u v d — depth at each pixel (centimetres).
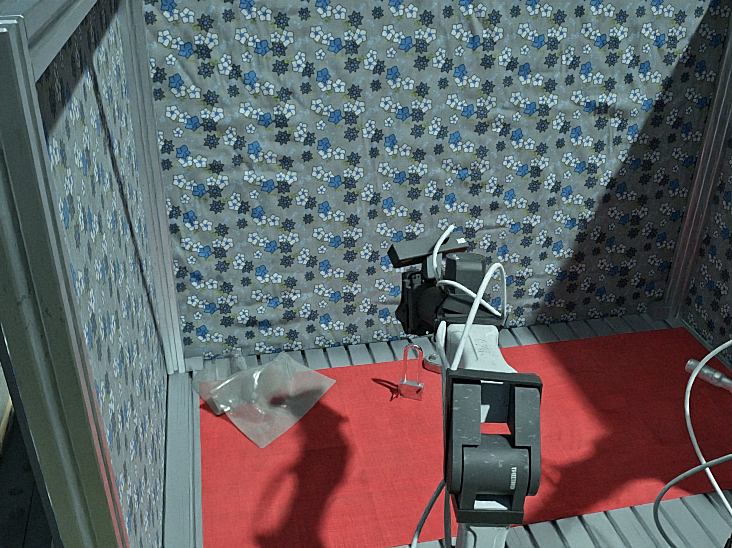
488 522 75.1
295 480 128.5
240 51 129.7
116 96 109.0
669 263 174.7
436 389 152.2
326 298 158.8
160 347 145.7
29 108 40.6
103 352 79.6
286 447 136.0
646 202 164.5
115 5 115.9
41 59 43.4
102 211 87.3
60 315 44.6
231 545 115.6
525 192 156.5
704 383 155.5
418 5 132.4
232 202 143.4
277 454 134.2
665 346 167.7
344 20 130.9
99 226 84.2
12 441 238.7
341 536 117.8
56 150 64.1
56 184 63.1
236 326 157.4
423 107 142.2
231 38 128.2
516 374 74.6
